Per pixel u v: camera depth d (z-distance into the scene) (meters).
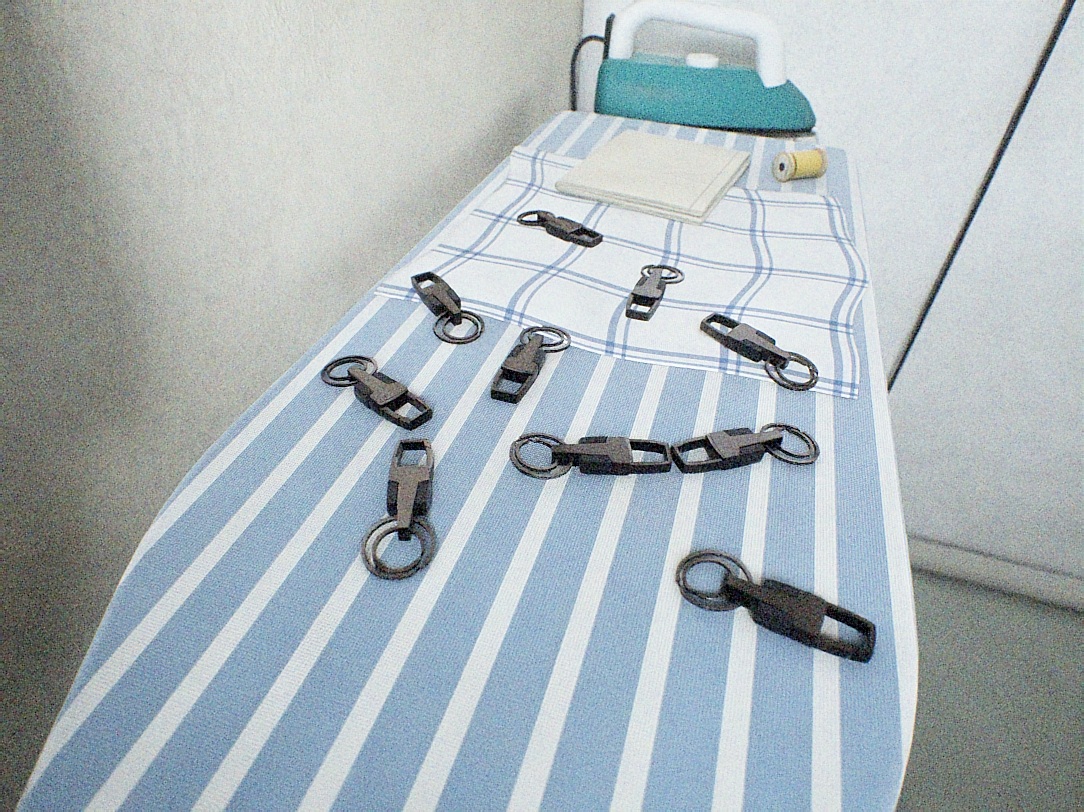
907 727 0.274
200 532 0.333
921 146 0.986
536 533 0.341
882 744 0.266
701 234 0.611
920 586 1.408
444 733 0.263
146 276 0.381
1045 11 0.850
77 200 0.330
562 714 0.271
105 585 0.404
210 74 0.389
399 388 0.410
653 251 0.583
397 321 0.484
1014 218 1.002
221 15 0.386
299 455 0.377
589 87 1.086
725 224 0.631
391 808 0.242
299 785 0.246
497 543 0.336
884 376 0.462
